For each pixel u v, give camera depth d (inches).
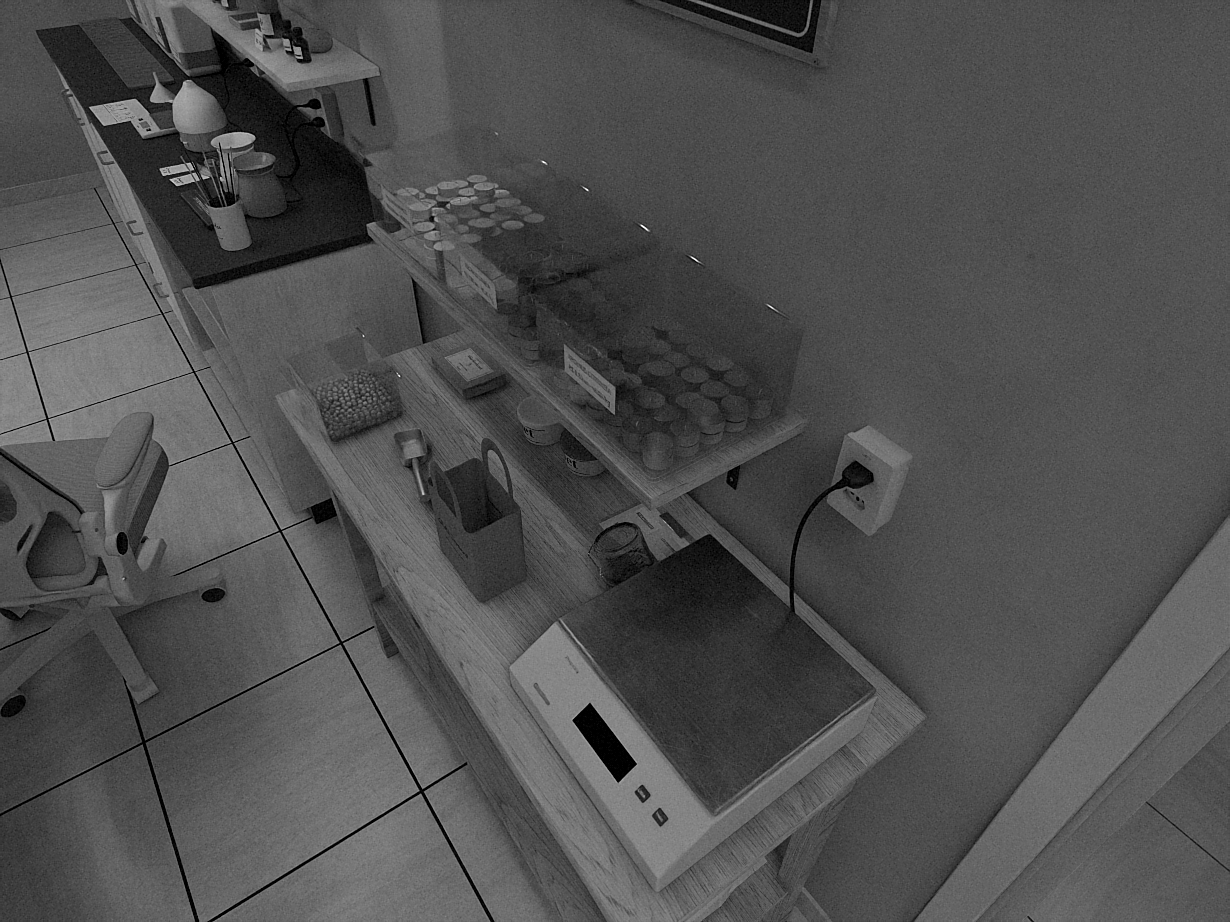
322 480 93.93
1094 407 29.00
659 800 36.00
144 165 90.12
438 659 72.96
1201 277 24.57
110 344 125.26
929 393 34.94
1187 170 23.79
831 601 46.76
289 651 84.31
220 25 80.56
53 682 81.12
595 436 40.55
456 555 47.74
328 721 78.45
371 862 68.78
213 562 93.06
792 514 46.62
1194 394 26.04
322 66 71.42
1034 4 25.47
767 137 36.94
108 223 155.39
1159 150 24.19
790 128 35.62
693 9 36.88
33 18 146.77
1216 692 35.79
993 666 38.10
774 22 33.40
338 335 84.42
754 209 39.46
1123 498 29.43
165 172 88.77
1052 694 35.78
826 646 40.96
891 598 42.27
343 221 80.76
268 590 90.20
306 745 76.57
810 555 46.72
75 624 80.89
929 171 30.80
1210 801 74.00
